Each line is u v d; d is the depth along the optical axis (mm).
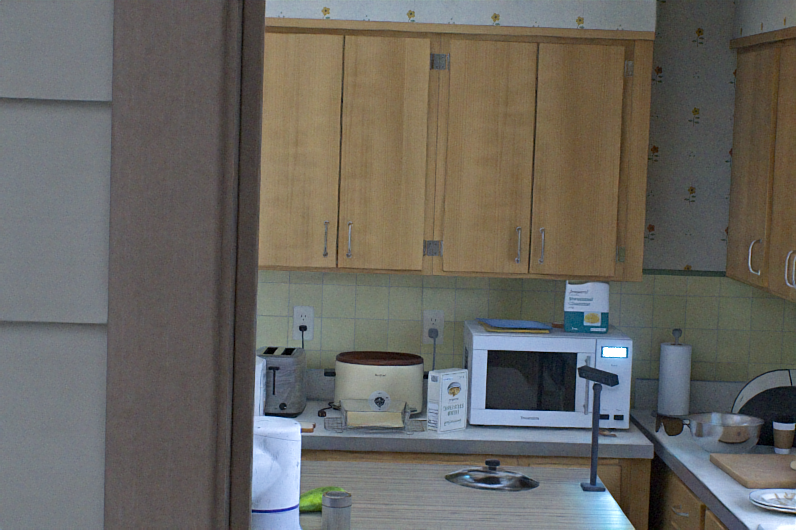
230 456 918
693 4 5407
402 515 4086
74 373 864
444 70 5076
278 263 5090
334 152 5066
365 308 5454
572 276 5147
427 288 5456
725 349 5511
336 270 5119
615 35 5061
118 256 846
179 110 843
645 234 5468
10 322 862
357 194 5080
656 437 5005
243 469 922
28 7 844
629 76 5098
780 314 5507
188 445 859
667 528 4939
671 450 4811
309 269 5115
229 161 860
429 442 4857
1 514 864
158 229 847
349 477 4503
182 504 862
